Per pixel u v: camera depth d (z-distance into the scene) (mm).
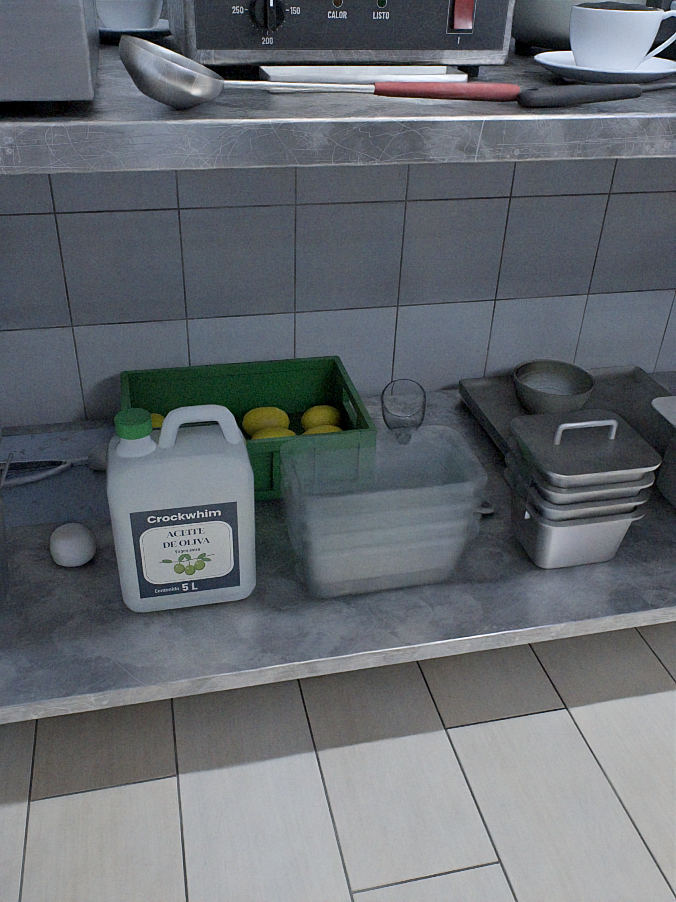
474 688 1292
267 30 773
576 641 1384
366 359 1613
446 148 709
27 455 1422
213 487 1009
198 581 1084
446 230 1504
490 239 1534
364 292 1535
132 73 654
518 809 1115
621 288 1656
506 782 1150
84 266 1394
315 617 1107
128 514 1003
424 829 1086
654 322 1719
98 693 989
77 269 1394
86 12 640
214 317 1497
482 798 1127
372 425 1309
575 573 1199
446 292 1573
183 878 1021
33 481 1348
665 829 1095
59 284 1401
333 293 1522
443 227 1500
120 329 1468
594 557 1206
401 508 1323
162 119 650
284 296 1504
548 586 1173
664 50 974
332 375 1530
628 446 1148
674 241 1624
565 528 1131
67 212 1341
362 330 1577
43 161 643
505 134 714
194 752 1177
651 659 1354
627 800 1131
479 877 1032
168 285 1444
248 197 1392
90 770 1147
